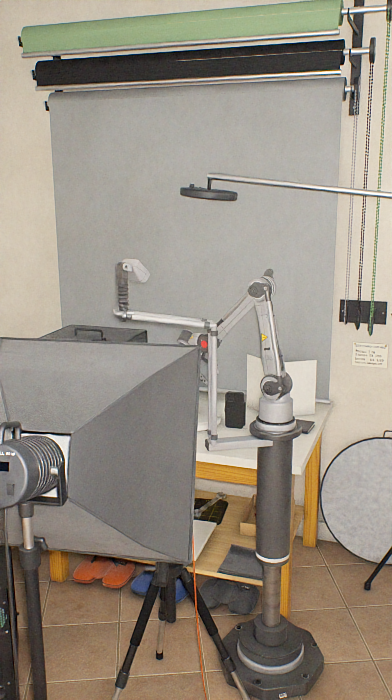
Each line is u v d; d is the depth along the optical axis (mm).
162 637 2338
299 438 2609
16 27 3122
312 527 3124
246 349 2965
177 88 2807
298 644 2329
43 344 1611
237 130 2753
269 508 2194
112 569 2876
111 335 2755
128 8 2929
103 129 2944
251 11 2461
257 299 2087
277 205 2771
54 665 2393
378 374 2944
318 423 2767
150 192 2941
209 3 2812
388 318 2873
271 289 2080
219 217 2865
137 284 3066
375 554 3003
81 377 1441
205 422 2679
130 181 2960
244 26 2477
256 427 2164
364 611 2681
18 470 1136
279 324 2888
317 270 2780
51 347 1592
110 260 3083
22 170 3287
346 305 2913
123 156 2943
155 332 3093
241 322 2943
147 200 2954
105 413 1351
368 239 2824
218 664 2393
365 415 3007
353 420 3031
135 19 2614
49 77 2874
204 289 2964
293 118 2669
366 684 2295
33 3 3067
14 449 1141
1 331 3554
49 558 2875
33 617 1304
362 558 3019
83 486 1319
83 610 2697
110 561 2984
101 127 2945
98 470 1342
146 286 3054
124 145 2930
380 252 2820
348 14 2372
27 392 1414
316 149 2668
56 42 2732
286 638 2353
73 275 3165
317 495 3080
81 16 3007
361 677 2327
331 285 2775
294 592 2806
